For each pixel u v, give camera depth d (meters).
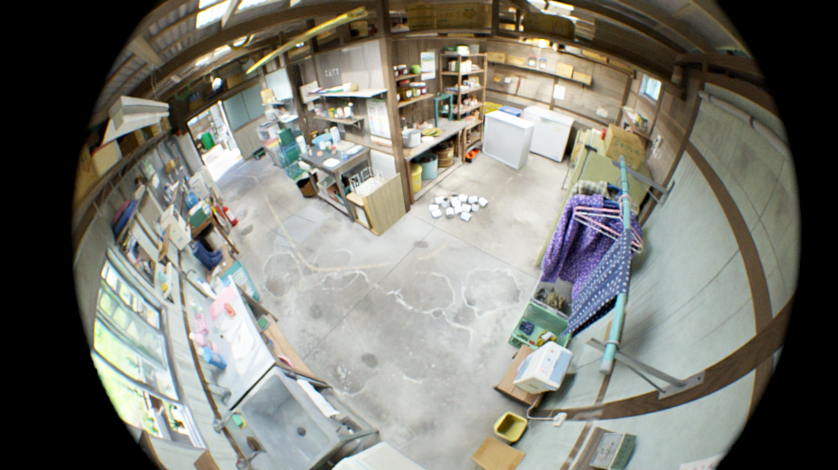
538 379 0.979
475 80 3.388
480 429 1.289
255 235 2.752
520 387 1.250
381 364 1.685
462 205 2.886
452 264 2.376
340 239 2.654
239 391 0.768
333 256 2.478
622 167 0.919
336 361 1.678
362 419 1.296
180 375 0.468
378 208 2.431
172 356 0.499
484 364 1.668
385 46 1.469
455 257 2.436
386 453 0.947
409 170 2.649
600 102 2.959
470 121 3.757
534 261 2.356
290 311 1.985
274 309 1.985
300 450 0.786
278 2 0.896
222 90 3.017
